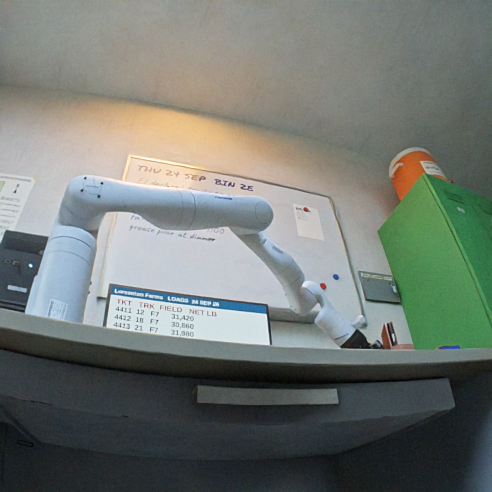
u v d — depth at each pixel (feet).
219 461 3.273
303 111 7.424
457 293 4.497
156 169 5.762
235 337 3.584
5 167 4.878
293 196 6.382
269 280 5.077
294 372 1.649
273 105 7.292
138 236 4.853
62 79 6.348
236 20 5.817
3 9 4.869
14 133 5.376
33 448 2.743
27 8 5.000
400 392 1.869
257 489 3.177
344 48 6.280
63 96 6.387
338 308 5.141
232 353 1.526
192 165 6.148
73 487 2.654
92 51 5.993
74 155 5.475
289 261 3.302
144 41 5.990
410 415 1.824
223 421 1.517
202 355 1.479
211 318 3.635
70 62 6.091
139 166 5.689
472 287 4.244
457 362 1.877
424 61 6.387
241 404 1.485
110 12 5.431
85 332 1.374
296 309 3.485
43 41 5.620
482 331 3.937
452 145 8.097
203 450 2.170
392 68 6.577
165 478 3.008
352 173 7.616
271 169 6.753
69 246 1.868
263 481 3.248
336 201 6.778
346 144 8.118
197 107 7.234
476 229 5.005
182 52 6.254
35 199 4.717
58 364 1.432
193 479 3.080
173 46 6.138
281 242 5.597
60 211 2.166
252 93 7.054
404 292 5.617
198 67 6.531
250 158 6.769
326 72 6.706
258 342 3.625
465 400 2.222
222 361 1.498
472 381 2.209
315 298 3.488
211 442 1.929
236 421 1.533
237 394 1.504
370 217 6.828
